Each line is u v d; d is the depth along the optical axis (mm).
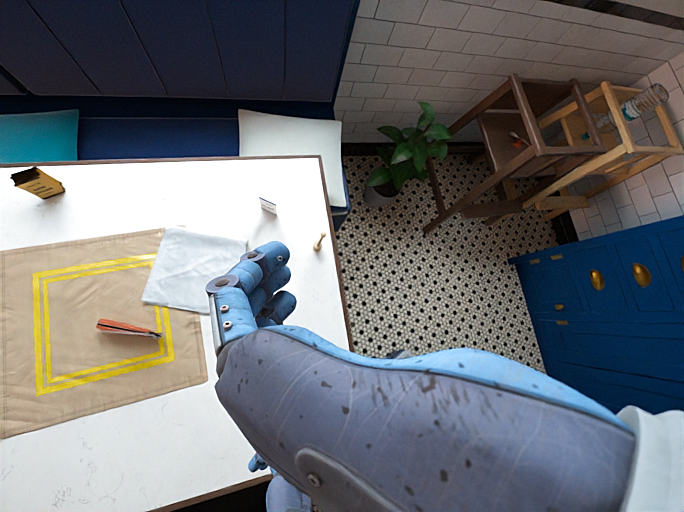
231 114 996
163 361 491
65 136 735
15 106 829
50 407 438
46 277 478
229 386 62
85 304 483
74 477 426
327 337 571
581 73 1183
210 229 565
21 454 417
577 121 1287
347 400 51
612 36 1006
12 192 495
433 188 1424
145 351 488
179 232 540
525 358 1521
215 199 582
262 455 73
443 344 1423
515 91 949
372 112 1217
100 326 461
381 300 1398
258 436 59
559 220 1755
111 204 531
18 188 499
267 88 916
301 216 619
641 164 1243
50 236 494
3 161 657
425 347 1395
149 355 488
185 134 882
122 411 461
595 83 1267
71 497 419
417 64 995
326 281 598
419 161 1029
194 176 583
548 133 1676
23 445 420
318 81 924
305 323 567
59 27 631
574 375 1330
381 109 1207
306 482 53
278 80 892
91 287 491
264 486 724
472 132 1521
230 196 591
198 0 632
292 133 868
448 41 920
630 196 1387
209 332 521
